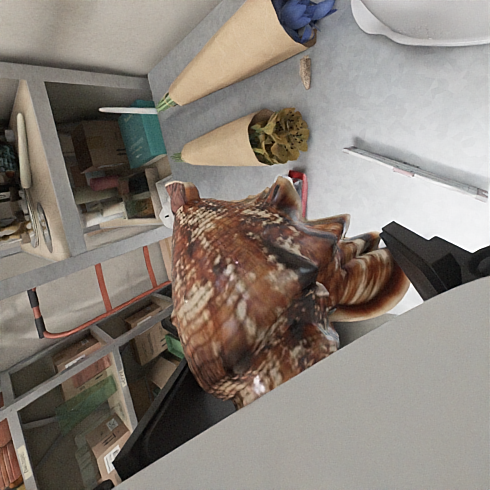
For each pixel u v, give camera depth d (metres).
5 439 1.063
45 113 0.572
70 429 1.501
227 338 0.062
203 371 0.066
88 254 0.586
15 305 1.420
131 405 1.373
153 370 1.734
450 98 0.302
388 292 0.089
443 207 0.325
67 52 0.584
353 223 0.406
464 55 0.287
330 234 0.089
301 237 0.085
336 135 0.399
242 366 0.060
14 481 1.188
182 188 0.096
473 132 0.294
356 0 0.331
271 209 0.095
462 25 0.212
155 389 1.741
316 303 0.073
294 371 0.066
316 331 0.072
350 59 0.367
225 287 0.069
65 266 0.553
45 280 0.526
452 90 0.299
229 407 0.087
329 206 0.428
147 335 1.729
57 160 0.574
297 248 0.079
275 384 0.064
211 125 0.588
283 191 0.097
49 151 0.567
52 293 1.540
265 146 0.403
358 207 0.396
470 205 0.307
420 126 0.326
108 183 1.154
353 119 0.378
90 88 0.782
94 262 0.592
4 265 1.414
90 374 1.457
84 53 0.602
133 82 0.728
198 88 0.497
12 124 0.785
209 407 0.080
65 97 0.802
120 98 0.909
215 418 0.080
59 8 0.456
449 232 0.325
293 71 0.429
